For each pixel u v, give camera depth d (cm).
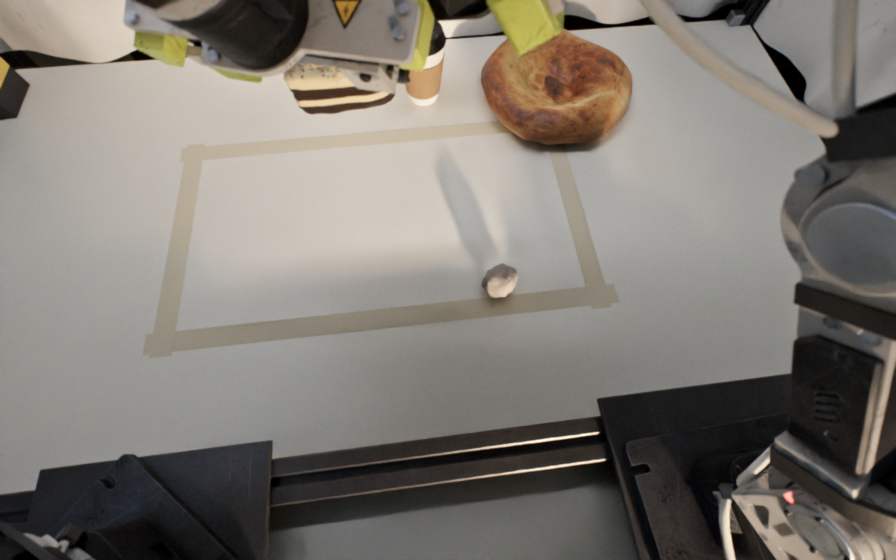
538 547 40.0
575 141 58.1
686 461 38.2
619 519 41.1
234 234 53.4
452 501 41.5
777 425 39.6
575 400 45.7
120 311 49.0
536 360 47.4
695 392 41.7
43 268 51.1
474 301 50.2
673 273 52.1
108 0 60.2
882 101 16.6
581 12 71.1
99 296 49.7
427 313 49.5
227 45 18.9
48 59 71.8
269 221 54.3
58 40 62.8
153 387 45.5
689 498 37.0
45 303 49.3
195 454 38.7
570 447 40.0
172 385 45.7
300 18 20.1
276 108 62.2
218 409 44.7
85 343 47.4
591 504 41.6
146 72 64.8
